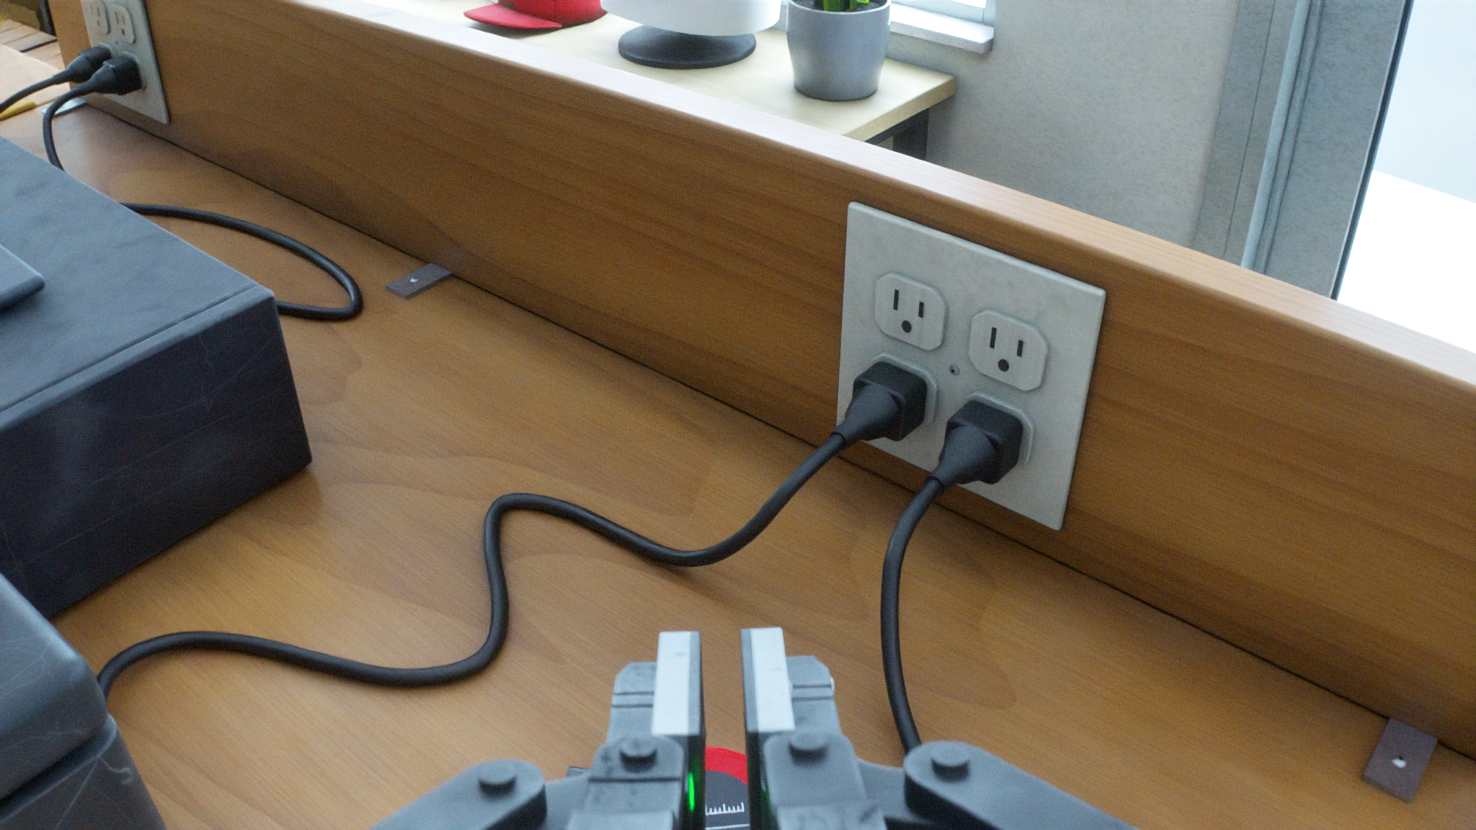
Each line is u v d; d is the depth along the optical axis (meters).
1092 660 0.487
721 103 0.567
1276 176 1.660
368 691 0.477
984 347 0.497
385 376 0.658
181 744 0.453
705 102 0.569
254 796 0.434
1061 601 0.515
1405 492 0.409
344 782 0.441
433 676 0.476
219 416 0.535
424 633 0.503
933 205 0.491
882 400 0.516
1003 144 1.869
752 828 0.177
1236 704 0.465
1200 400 0.450
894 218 0.502
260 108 0.810
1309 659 0.466
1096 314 0.458
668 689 0.186
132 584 0.526
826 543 0.547
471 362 0.668
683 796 0.160
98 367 0.486
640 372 0.658
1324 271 1.704
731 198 0.562
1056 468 0.504
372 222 0.778
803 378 0.585
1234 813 0.423
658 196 0.593
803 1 1.773
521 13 2.033
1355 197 1.624
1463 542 0.401
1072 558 0.526
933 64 1.884
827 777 0.159
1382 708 0.453
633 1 1.865
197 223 0.814
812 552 0.542
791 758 0.164
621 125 0.587
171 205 0.839
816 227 0.537
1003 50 1.792
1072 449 0.495
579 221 0.641
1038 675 0.481
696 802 0.176
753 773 0.175
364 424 0.622
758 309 0.584
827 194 0.524
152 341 0.501
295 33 0.739
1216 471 0.459
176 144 0.925
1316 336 0.407
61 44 0.998
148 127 0.946
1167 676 0.478
